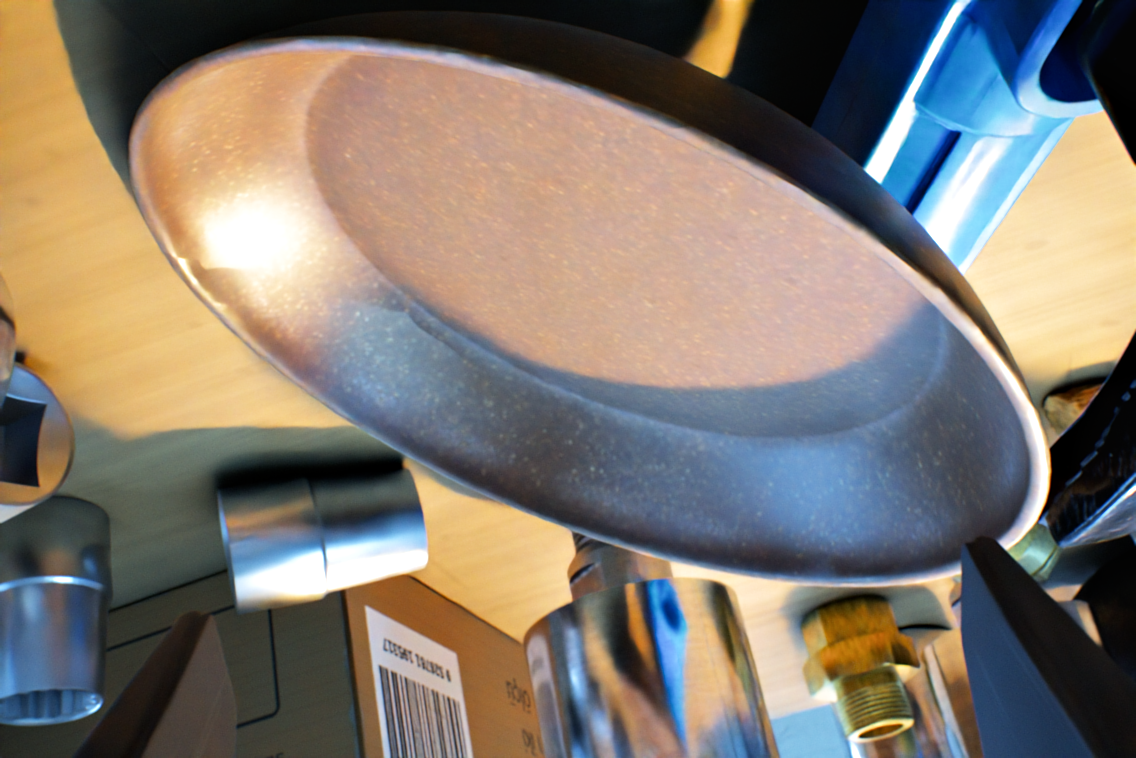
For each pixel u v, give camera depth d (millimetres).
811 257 194
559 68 146
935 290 152
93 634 304
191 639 121
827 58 233
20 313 249
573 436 273
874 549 240
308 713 339
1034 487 185
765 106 161
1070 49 190
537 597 433
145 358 270
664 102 146
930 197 213
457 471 275
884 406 226
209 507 332
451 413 272
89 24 194
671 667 319
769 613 496
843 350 214
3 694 290
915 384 215
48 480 256
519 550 396
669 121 143
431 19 157
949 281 156
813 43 228
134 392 280
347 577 316
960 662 421
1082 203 291
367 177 222
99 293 249
